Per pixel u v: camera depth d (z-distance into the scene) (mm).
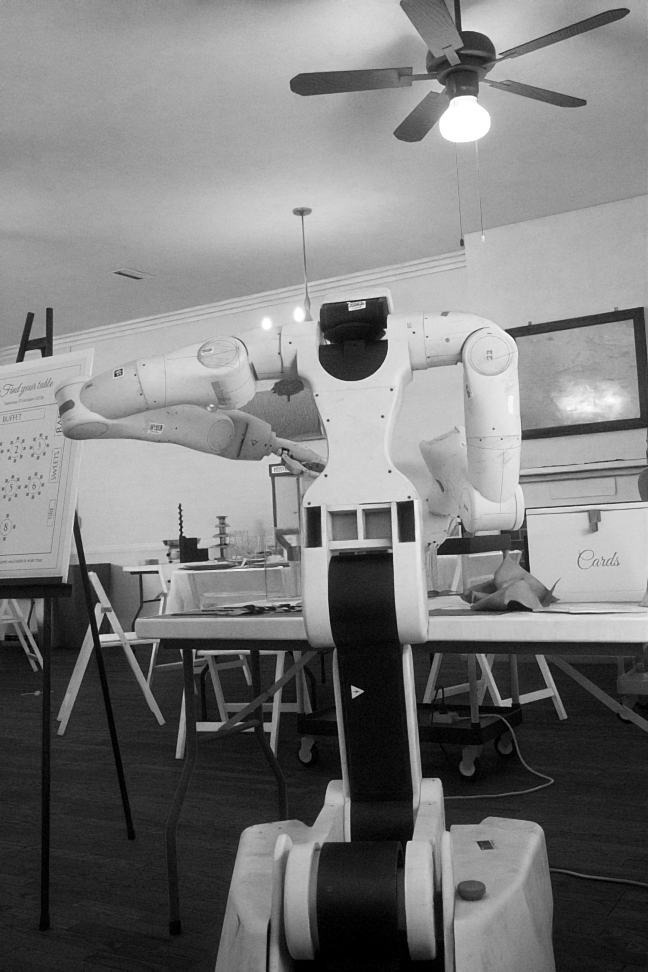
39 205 6155
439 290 7856
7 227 6538
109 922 2416
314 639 1654
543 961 1481
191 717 2425
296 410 8521
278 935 1379
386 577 1625
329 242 7276
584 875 2534
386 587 1617
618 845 2775
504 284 7085
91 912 2489
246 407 8795
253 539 8722
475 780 3572
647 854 2688
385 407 1695
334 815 1656
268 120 5091
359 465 1685
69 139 5189
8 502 2792
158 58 4377
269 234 7004
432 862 1408
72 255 7242
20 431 2835
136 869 2800
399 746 1697
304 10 4045
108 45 4239
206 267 7757
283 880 1429
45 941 2321
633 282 6615
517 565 2071
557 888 2475
